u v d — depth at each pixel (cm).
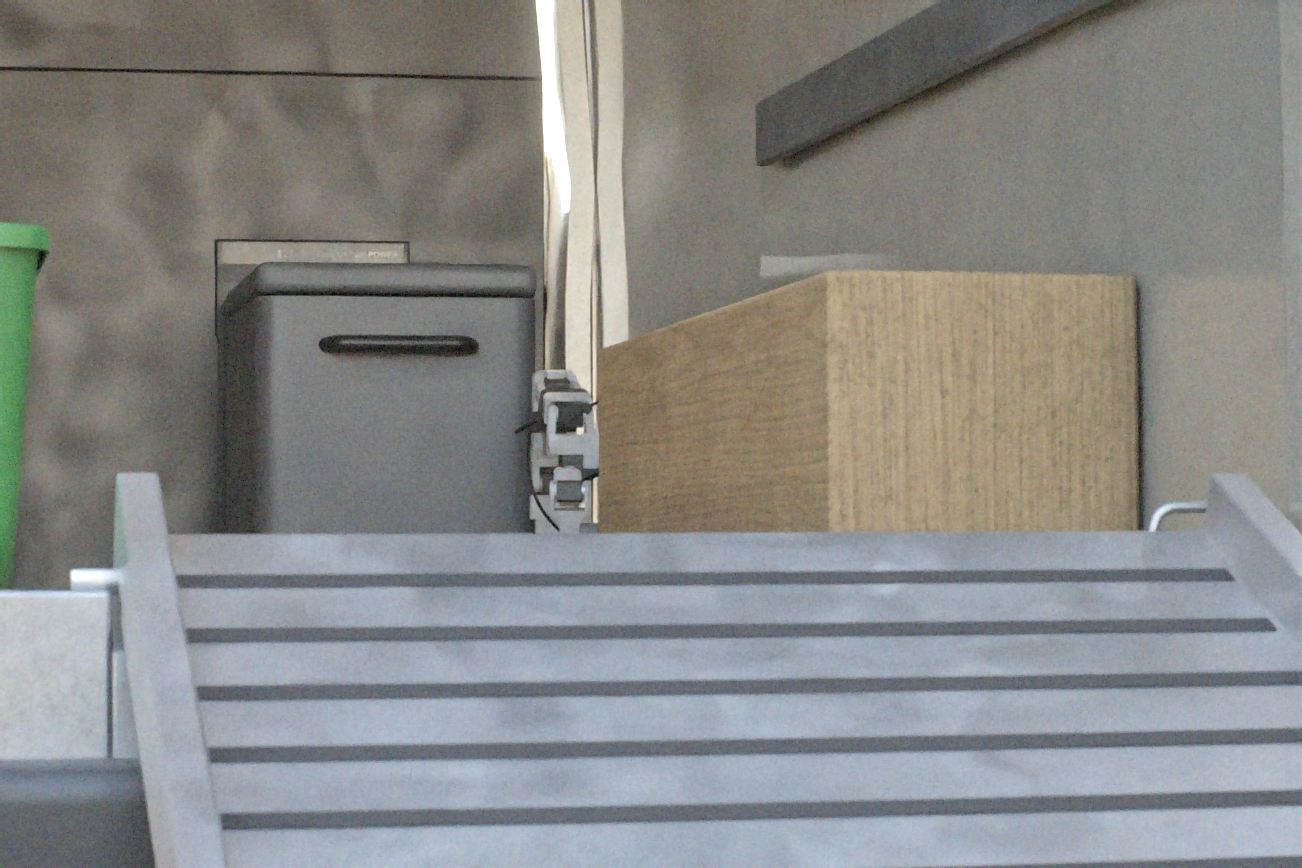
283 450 426.6
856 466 264.7
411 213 505.0
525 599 194.7
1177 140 263.3
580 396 399.5
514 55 509.2
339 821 168.4
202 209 498.6
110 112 496.3
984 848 171.7
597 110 500.9
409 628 189.6
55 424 492.9
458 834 168.6
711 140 432.4
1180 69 262.6
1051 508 267.9
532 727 180.0
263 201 500.5
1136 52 272.0
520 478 432.9
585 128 502.9
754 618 194.9
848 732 182.5
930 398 266.2
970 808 175.2
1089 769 180.7
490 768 175.3
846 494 264.5
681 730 181.1
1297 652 196.6
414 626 189.9
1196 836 174.6
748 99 413.8
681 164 448.8
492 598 194.5
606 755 177.5
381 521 428.9
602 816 171.2
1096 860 171.4
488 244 507.3
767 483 282.8
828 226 361.6
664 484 320.2
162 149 497.7
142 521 190.8
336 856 165.5
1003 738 183.0
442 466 430.8
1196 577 205.1
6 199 492.6
